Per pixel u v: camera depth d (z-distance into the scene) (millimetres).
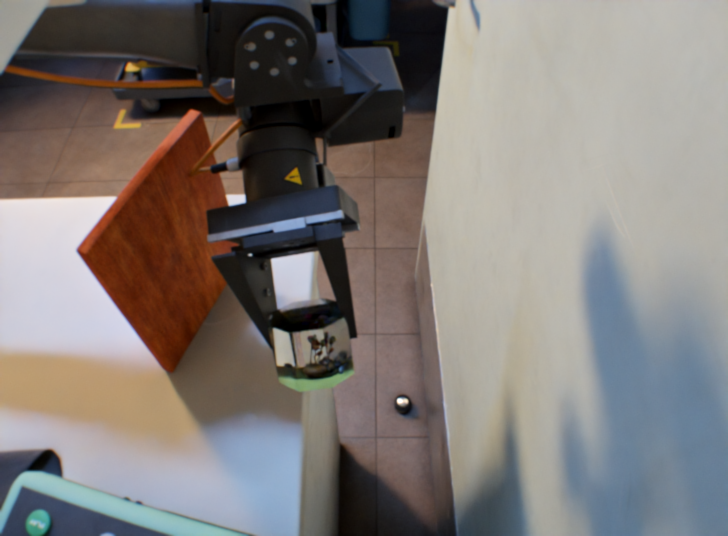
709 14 238
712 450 248
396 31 2375
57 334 545
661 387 299
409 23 2414
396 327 1568
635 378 331
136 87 334
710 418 251
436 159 1151
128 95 1937
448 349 1065
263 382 522
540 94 492
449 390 1061
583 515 408
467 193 846
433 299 1257
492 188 689
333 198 375
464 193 869
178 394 513
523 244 567
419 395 1456
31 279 583
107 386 515
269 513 455
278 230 376
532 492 540
